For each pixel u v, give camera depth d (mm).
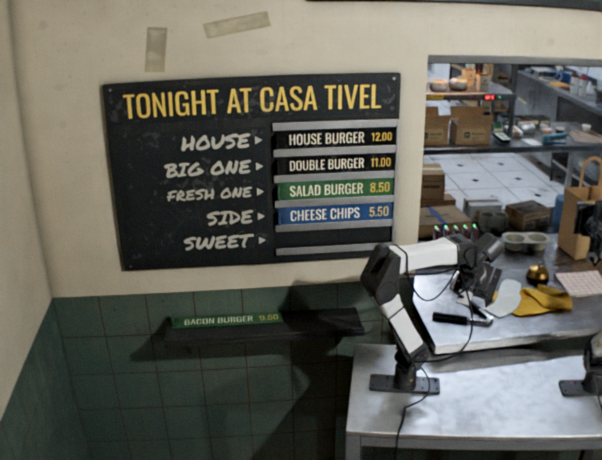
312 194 1879
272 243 1932
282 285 2013
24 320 1646
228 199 1859
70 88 1690
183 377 2108
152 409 2147
